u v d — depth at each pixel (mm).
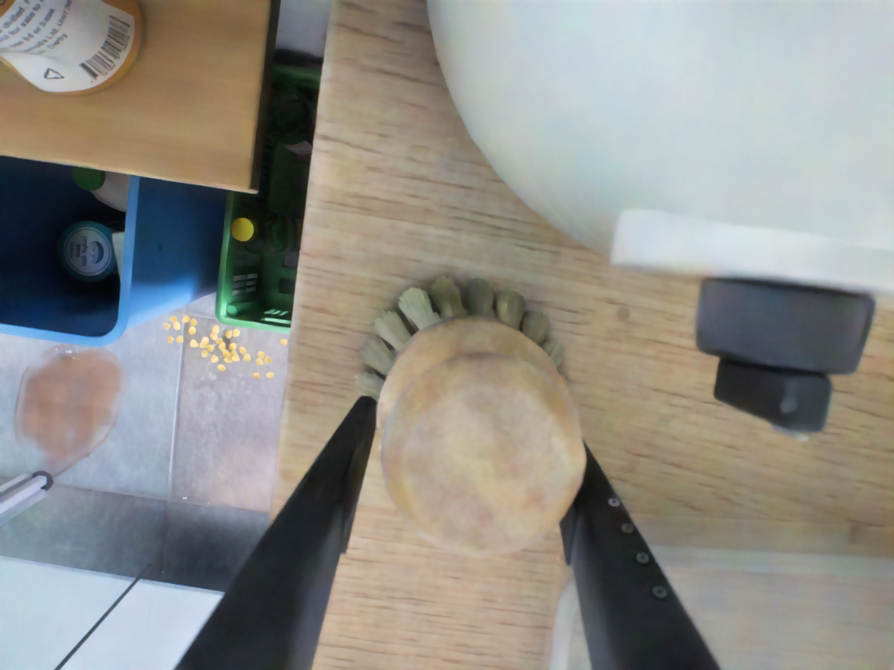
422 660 218
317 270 197
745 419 209
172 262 791
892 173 72
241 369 1107
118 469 1126
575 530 137
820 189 80
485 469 121
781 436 210
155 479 1131
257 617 102
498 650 218
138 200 647
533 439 121
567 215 157
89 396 1104
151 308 744
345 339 200
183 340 1097
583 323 202
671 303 202
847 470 213
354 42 187
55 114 281
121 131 283
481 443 120
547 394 122
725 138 81
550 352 190
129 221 647
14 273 810
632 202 114
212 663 94
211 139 285
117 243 866
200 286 920
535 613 217
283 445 205
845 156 73
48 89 259
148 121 283
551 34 90
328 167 193
